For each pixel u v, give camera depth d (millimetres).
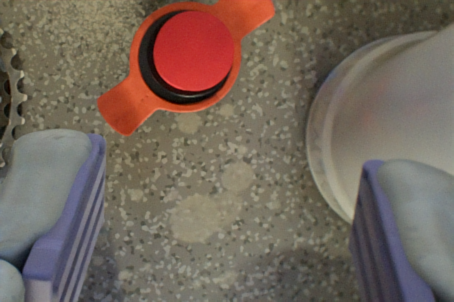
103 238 500
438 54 379
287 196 496
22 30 497
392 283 111
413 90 382
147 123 497
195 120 495
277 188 496
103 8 495
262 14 443
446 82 371
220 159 496
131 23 495
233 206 497
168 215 499
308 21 492
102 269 501
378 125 397
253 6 443
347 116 422
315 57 493
